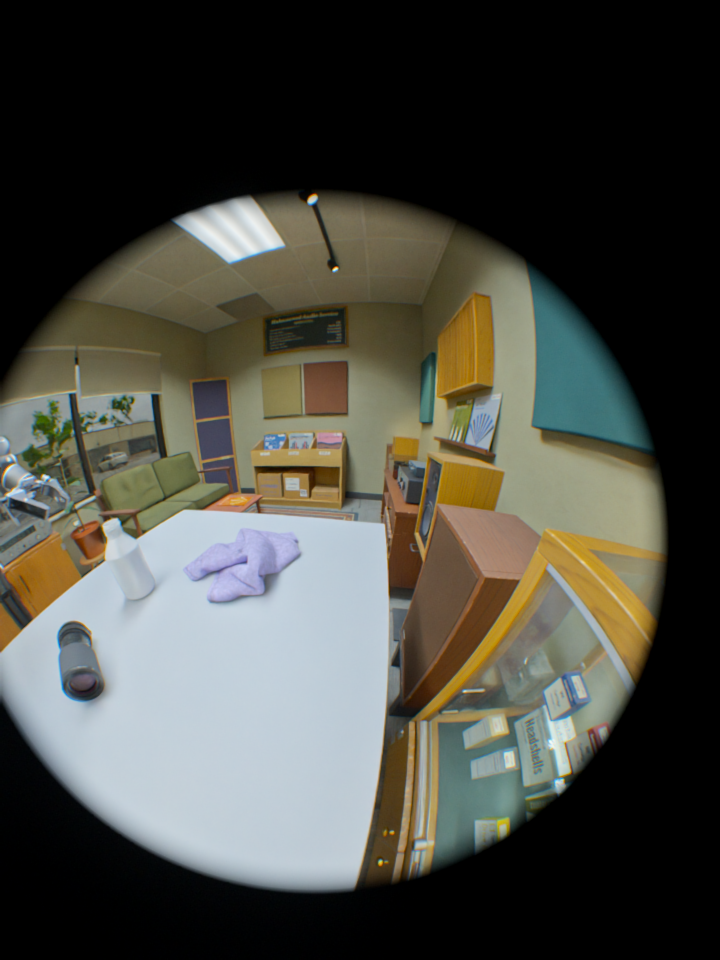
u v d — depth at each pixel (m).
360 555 0.501
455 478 0.635
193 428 2.654
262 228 0.564
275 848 0.076
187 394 2.362
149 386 1.736
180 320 1.682
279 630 0.323
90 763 0.096
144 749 0.141
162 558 0.501
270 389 2.533
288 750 0.171
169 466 2.115
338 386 2.352
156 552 0.527
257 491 2.886
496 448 0.823
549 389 0.359
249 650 0.289
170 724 0.178
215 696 0.223
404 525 1.103
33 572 0.734
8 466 0.161
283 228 0.591
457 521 0.497
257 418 2.827
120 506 1.549
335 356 2.198
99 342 0.967
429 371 1.663
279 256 0.922
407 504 1.154
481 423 0.905
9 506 0.154
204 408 2.611
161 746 0.151
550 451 0.460
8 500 0.150
